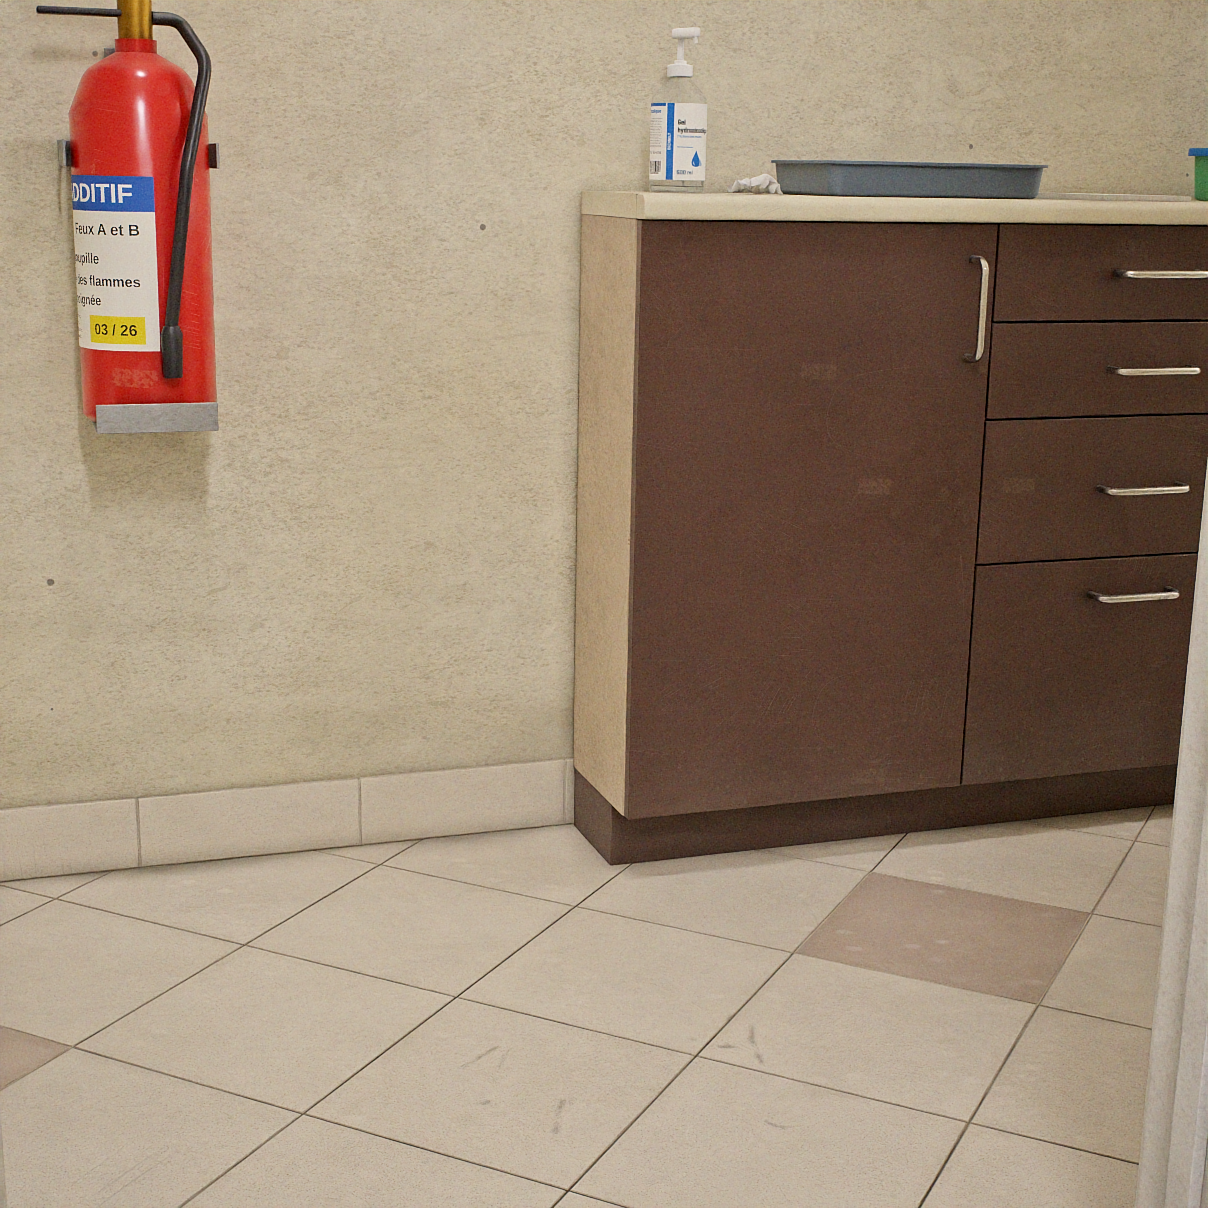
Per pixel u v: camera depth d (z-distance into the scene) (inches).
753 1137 70.39
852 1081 74.89
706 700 94.15
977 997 82.79
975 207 92.19
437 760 100.46
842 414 92.94
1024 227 93.88
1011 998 82.76
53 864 94.40
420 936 88.19
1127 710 103.02
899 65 99.96
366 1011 80.25
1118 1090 74.57
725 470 91.52
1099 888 95.81
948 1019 80.57
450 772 100.47
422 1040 77.69
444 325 95.00
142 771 95.19
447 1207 65.24
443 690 99.63
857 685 96.89
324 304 92.73
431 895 93.18
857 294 91.68
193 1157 68.20
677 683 93.38
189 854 96.66
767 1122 71.52
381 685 98.40
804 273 90.48
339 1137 69.80
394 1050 76.76
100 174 81.94
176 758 95.63
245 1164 67.79
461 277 94.71
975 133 102.38
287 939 87.55
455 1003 81.19
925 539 96.20
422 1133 70.21
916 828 103.44
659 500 90.73
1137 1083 75.18
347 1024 79.00
